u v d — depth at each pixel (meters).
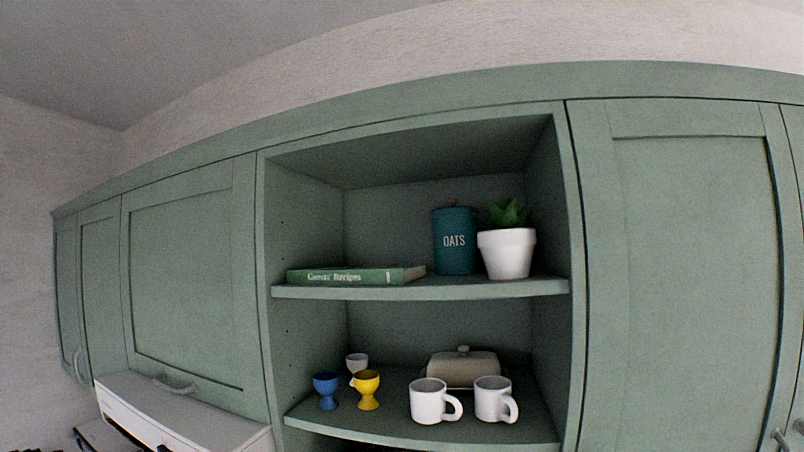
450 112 0.374
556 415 0.350
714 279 0.256
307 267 0.569
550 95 0.331
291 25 0.789
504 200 0.411
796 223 0.201
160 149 1.083
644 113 0.292
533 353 0.567
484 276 0.463
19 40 0.434
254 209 0.461
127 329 0.584
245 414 0.445
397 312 0.684
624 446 0.273
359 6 0.740
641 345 0.284
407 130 0.394
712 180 0.263
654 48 0.544
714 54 0.479
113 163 1.209
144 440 0.395
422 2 0.733
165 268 0.542
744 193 0.244
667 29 0.528
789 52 0.367
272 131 0.446
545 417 0.377
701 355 0.252
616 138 0.309
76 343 0.750
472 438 0.357
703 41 0.489
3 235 0.653
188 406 0.456
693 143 0.274
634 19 0.560
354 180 0.653
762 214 0.231
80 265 0.722
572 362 0.306
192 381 0.492
